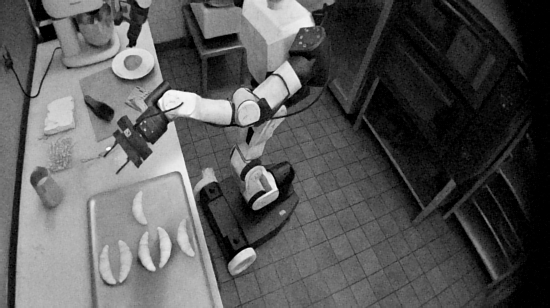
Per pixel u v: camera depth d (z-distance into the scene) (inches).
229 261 72.33
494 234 67.42
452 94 60.59
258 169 60.07
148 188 45.87
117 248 40.69
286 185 75.80
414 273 75.09
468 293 71.60
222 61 119.70
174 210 43.97
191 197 45.32
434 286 73.06
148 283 38.31
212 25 94.39
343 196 87.52
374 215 84.29
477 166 59.58
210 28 94.90
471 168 59.33
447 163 65.58
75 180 46.47
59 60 62.53
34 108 54.79
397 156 86.63
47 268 38.89
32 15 62.56
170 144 50.70
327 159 94.66
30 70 60.90
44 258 39.61
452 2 55.20
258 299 71.73
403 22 69.48
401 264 76.47
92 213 43.36
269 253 77.92
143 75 57.53
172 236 41.81
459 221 83.28
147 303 36.98
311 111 105.85
